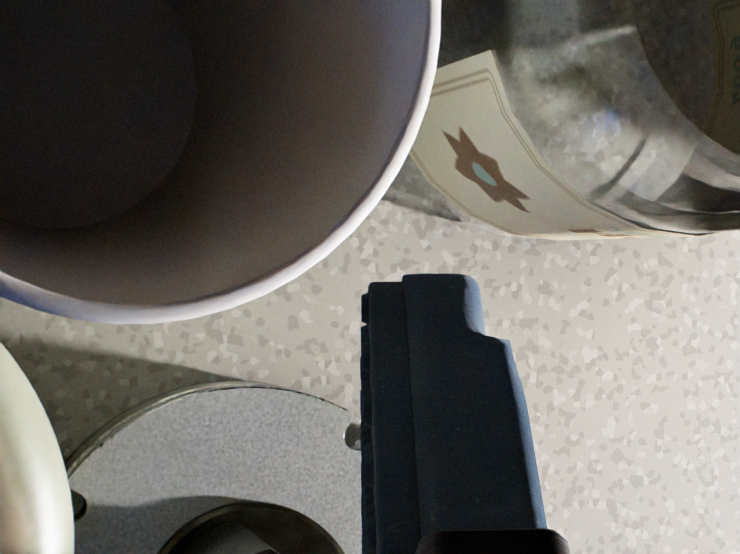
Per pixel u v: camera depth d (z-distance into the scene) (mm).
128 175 298
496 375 141
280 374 318
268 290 205
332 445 305
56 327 301
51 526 240
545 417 340
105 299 200
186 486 295
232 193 256
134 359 307
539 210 282
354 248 322
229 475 298
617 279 344
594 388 344
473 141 276
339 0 235
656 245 347
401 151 210
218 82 289
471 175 289
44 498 239
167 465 293
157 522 293
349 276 322
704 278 352
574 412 343
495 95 257
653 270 347
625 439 348
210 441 296
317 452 304
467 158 284
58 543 242
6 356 242
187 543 293
